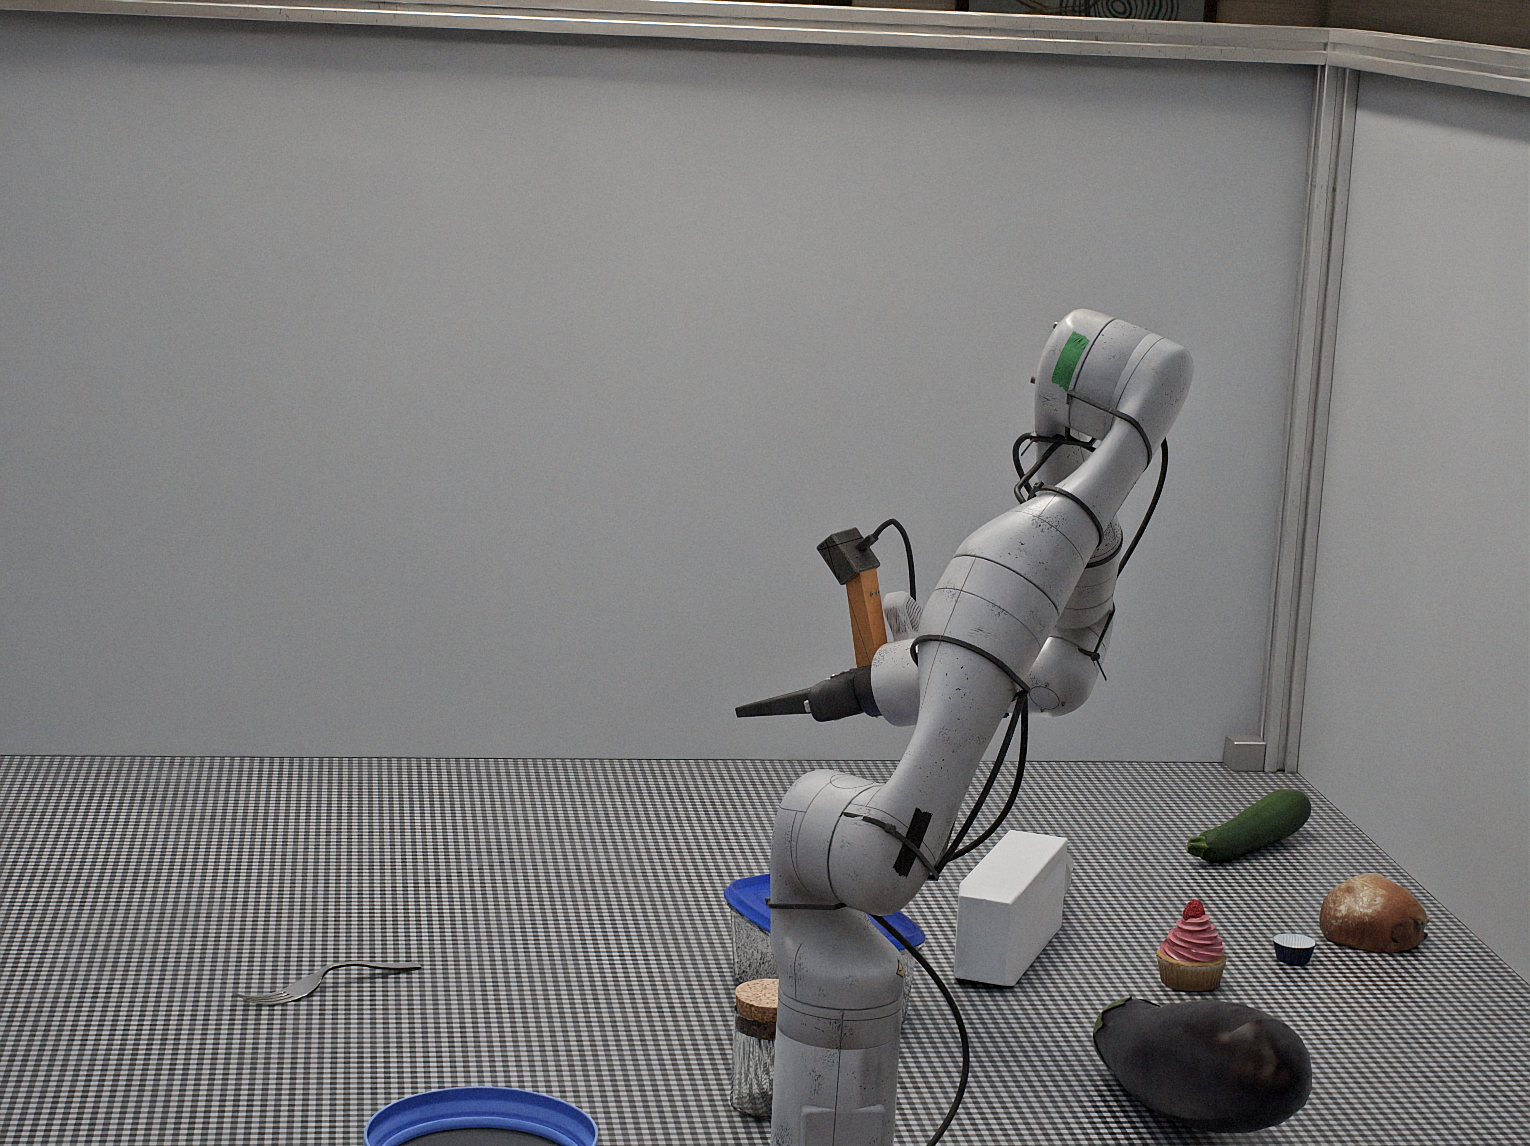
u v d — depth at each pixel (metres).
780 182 3.221
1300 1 6.769
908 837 2.052
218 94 3.115
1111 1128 2.365
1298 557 3.371
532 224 3.193
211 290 3.161
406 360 3.207
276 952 2.673
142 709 3.254
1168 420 2.200
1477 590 2.883
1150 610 3.393
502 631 3.291
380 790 3.182
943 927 2.827
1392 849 3.107
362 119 3.142
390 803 3.137
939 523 3.334
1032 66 3.231
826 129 3.215
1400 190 3.112
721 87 3.188
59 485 3.185
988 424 3.316
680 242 3.220
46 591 3.209
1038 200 3.266
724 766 3.336
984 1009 2.615
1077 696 2.411
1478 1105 2.448
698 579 3.309
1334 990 2.705
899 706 2.509
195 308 3.162
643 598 3.305
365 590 3.259
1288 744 3.413
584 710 3.325
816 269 3.248
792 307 3.254
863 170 3.231
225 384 3.185
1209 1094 2.267
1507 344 2.818
